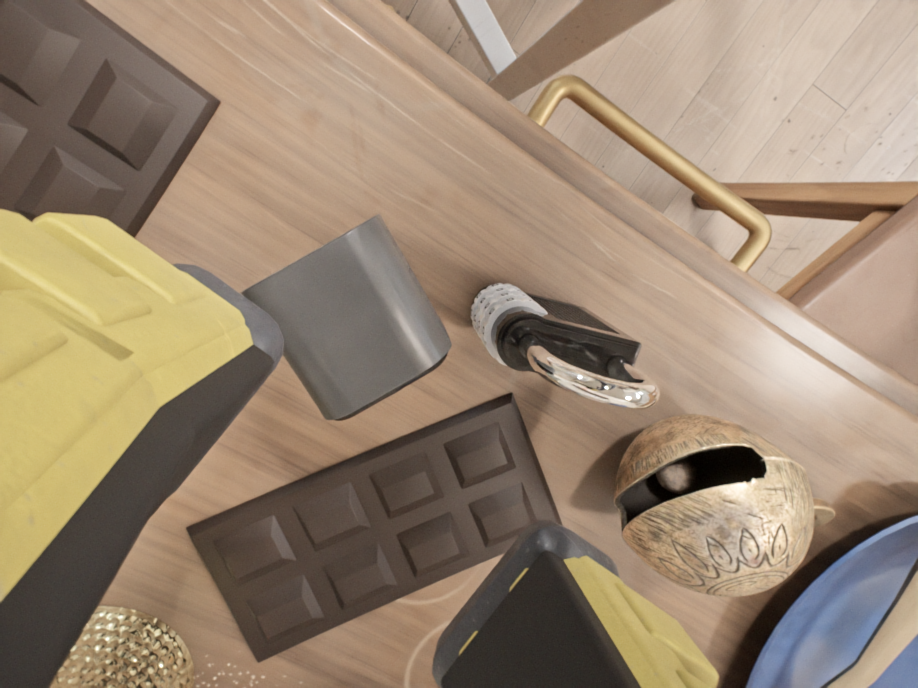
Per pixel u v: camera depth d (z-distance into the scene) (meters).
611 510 0.246
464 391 0.226
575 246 0.217
